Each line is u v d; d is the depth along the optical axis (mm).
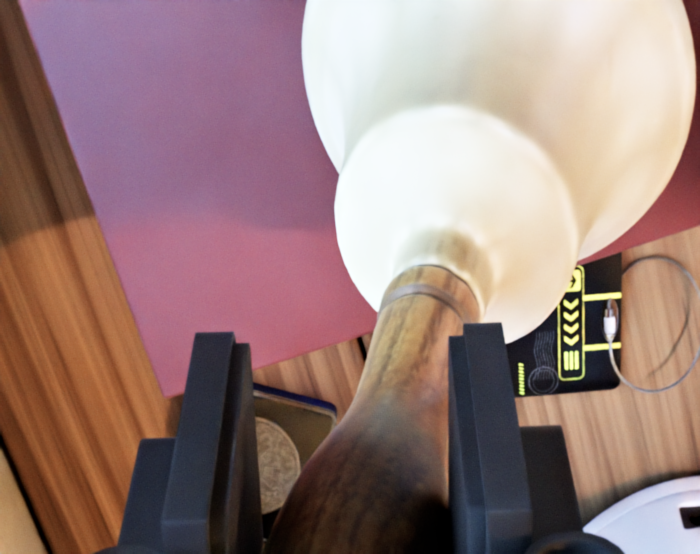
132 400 518
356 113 255
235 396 171
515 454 157
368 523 180
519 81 241
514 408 164
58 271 499
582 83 251
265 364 367
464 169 233
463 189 234
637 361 506
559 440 173
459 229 233
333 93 280
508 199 234
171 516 149
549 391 508
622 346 504
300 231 353
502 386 168
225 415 168
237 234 353
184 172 347
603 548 146
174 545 150
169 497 152
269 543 184
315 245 354
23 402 520
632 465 523
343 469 188
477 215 234
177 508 150
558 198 236
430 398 207
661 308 497
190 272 358
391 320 219
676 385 509
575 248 242
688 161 342
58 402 520
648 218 348
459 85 238
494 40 246
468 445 161
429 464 195
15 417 523
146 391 517
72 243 494
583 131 248
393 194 238
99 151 346
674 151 279
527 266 239
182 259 356
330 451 193
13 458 530
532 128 236
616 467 523
